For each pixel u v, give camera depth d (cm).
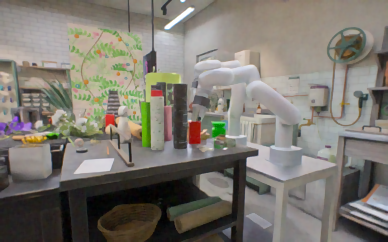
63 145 105.7
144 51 466.0
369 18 192.3
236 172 97.0
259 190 239.2
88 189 64.7
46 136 110.9
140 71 204.4
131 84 201.2
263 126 229.2
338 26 213.7
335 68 218.1
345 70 209.4
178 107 92.1
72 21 391.6
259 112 298.7
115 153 86.2
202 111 107.0
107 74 189.6
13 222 70.1
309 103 230.2
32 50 367.8
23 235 71.9
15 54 357.5
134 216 97.4
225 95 380.1
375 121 180.5
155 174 71.1
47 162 83.4
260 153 121.9
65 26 387.3
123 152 82.6
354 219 161.6
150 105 91.3
